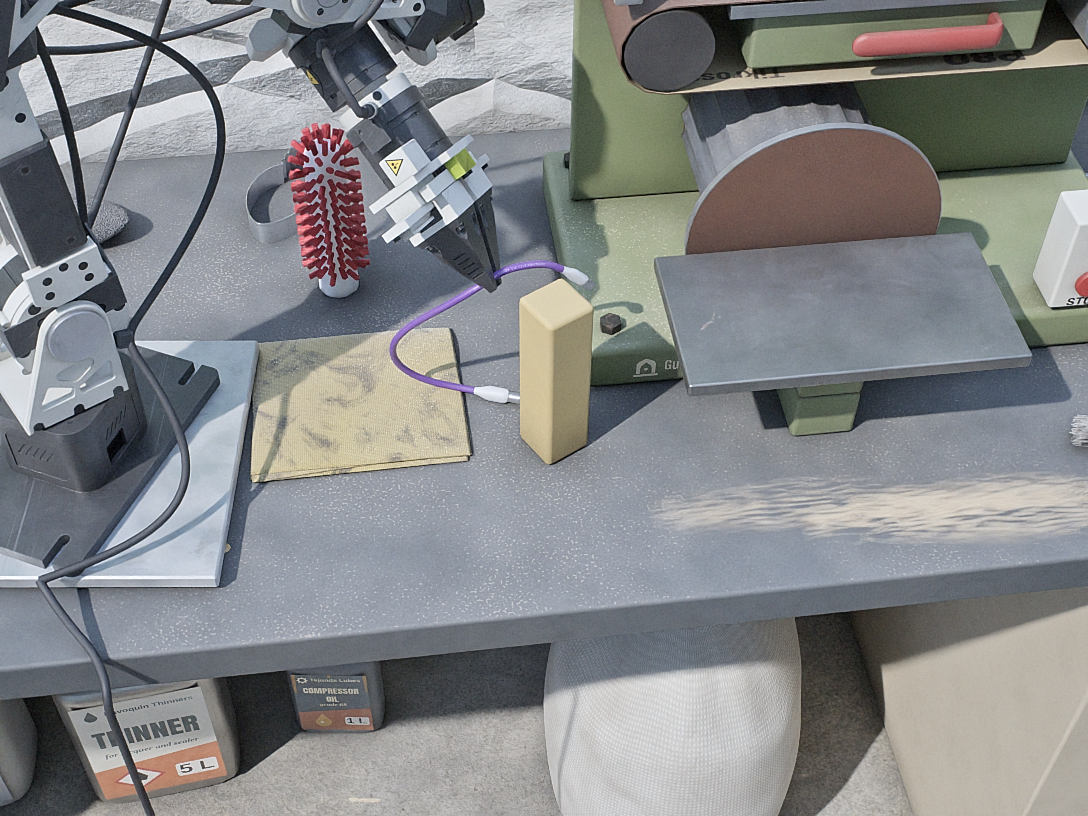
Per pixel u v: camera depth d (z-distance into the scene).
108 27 0.924
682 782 1.534
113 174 1.366
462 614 1.035
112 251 1.293
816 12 1.043
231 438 1.123
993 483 1.120
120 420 1.074
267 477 1.114
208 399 1.150
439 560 1.067
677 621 1.065
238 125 1.381
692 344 1.050
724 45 1.118
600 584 1.054
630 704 1.528
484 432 1.152
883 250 1.120
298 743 1.860
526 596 1.046
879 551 1.075
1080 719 1.321
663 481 1.119
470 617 1.034
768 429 1.156
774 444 1.145
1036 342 1.209
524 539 1.081
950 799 1.660
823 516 1.096
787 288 1.090
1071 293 1.168
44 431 1.028
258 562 1.065
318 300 1.252
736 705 1.521
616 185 1.265
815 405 1.124
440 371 1.190
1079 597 1.288
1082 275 1.153
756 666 1.534
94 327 0.993
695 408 1.170
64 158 1.383
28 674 1.010
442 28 1.037
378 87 1.028
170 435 1.112
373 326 1.231
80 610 1.036
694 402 1.175
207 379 1.151
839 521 1.094
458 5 1.034
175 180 1.361
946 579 1.069
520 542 1.079
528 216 1.329
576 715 1.574
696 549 1.075
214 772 1.792
